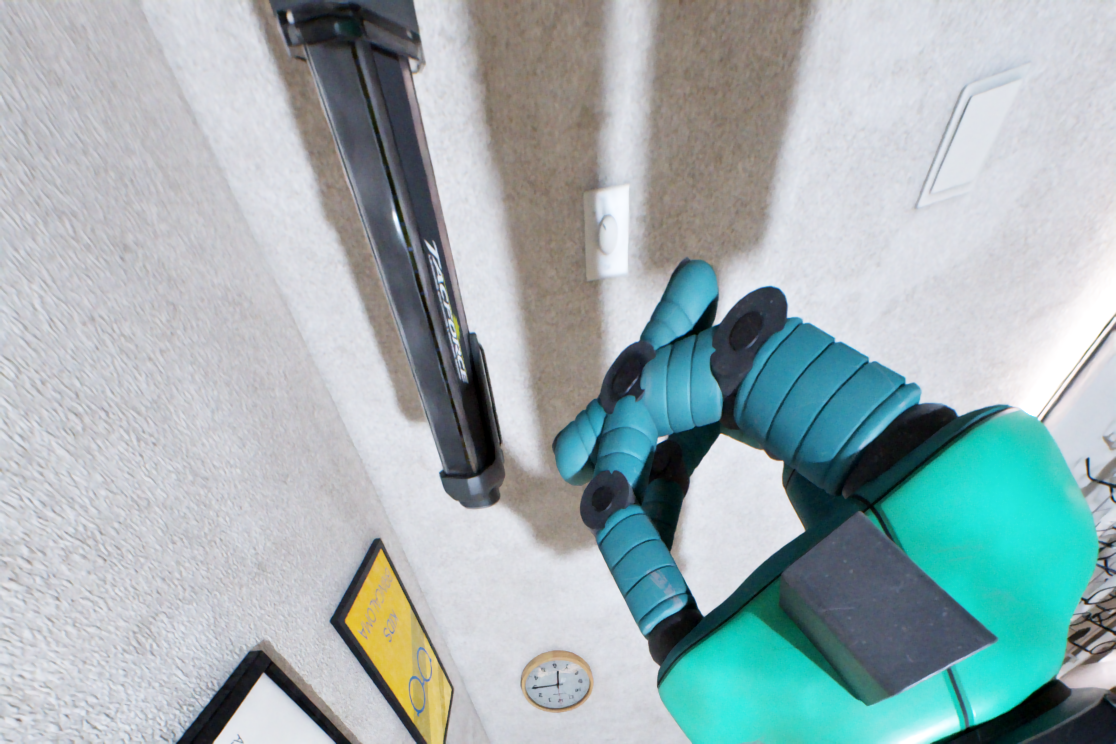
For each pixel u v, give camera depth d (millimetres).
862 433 88
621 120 674
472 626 1294
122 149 521
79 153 472
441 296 246
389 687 849
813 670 85
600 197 710
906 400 85
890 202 771
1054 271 877
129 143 532
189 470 493
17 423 360
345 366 823
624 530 114
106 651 379
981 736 79
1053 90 735
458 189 696
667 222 741
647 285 787
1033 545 79
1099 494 1148
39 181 428
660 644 109
